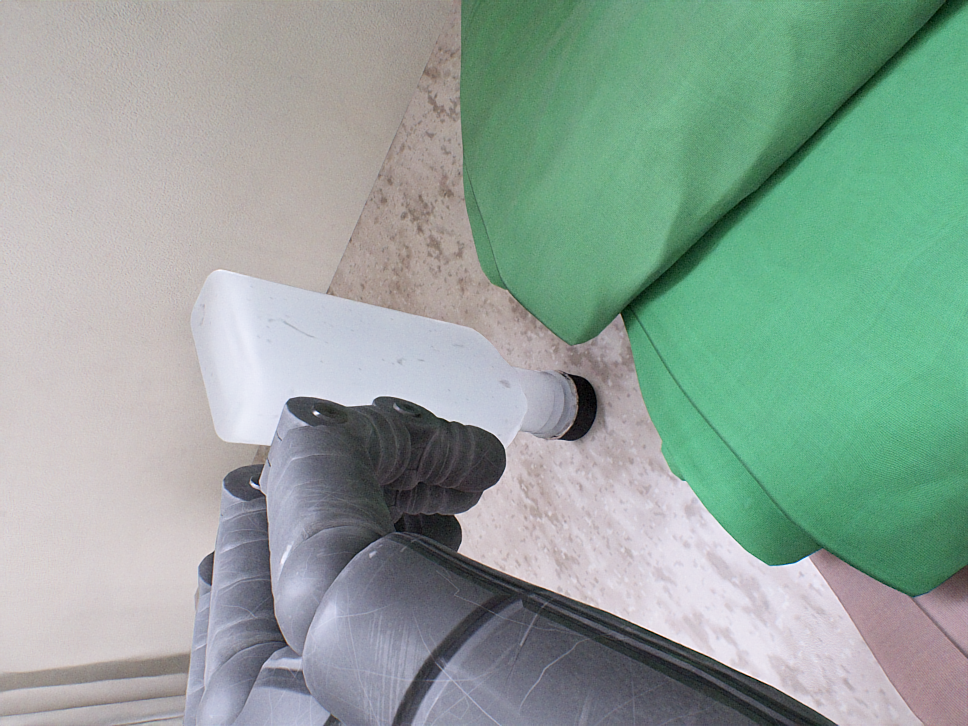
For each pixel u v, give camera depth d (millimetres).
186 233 362
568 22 232
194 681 95
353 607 61
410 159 370
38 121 307
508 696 55
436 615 60
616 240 200
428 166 357
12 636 445
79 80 306
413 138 371
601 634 59
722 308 181
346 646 60
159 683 530
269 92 345
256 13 324
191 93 329
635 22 196
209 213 362
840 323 149
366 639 60
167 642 511
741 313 174
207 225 365
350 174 386
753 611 203
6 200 317
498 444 116
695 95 174
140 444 415
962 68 146
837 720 183
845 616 185
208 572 115
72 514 419
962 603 140
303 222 388
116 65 309
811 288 158
